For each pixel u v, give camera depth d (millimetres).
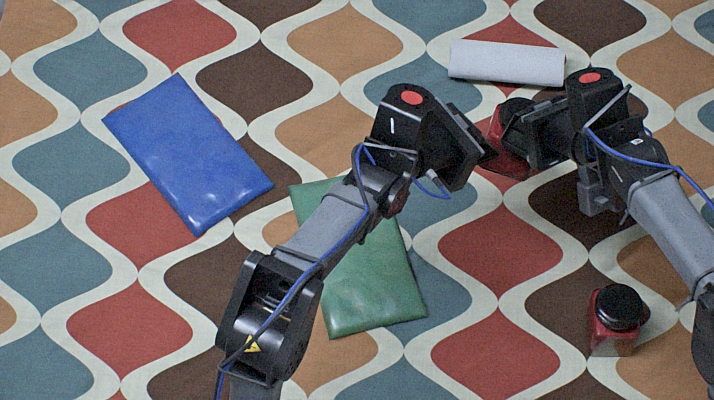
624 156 1785
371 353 2156
